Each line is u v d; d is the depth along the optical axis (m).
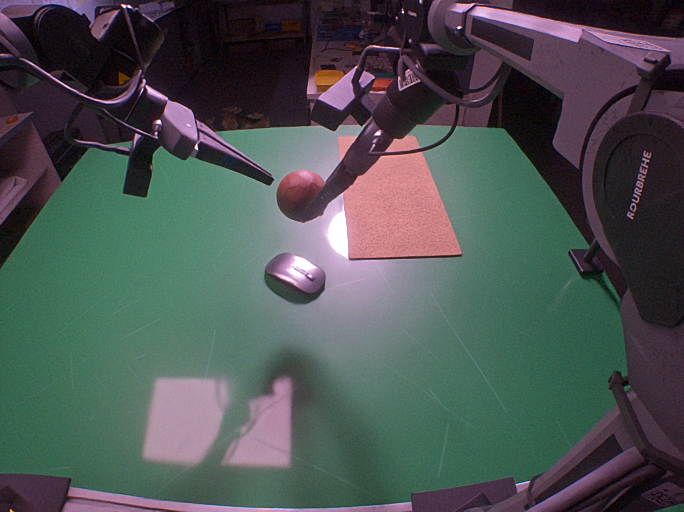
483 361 0.518
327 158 0.895
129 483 0.385
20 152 1.502
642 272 0.094
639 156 0.090
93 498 0.342
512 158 0.916
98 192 0.820
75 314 0.566
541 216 0.751
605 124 0.102
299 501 0.388
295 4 4.446
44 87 1.817
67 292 0.600
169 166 0.887
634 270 0.097
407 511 0.355
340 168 0.393
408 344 0.541
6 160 1.524
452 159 0.900
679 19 2.005
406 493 0.394
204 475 0.404
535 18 0.154
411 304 0.592
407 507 0.358
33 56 0.222
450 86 0.336
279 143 0.950
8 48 0.202
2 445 0.398
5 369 0.479
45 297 0.590
